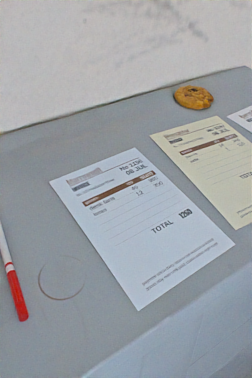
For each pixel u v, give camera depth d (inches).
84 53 22.92
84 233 16.50
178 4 25.25
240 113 25.52
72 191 18.42
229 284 15.61
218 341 24.09
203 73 30.31
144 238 16.41
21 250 15.56
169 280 14.91
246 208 18.37
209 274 15.30
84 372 12.07
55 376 11.91
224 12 28.19
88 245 16.01
